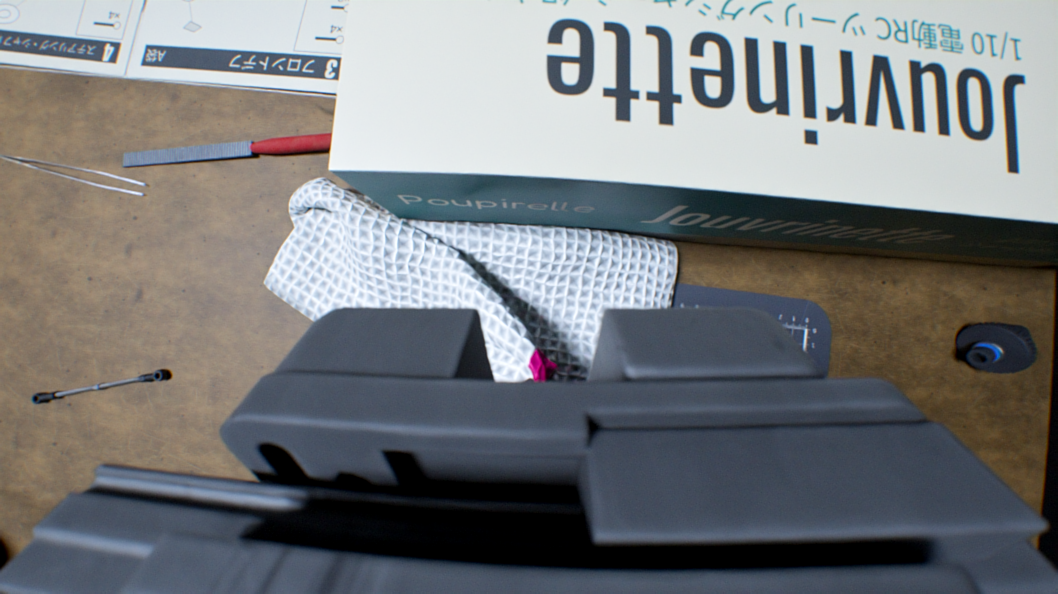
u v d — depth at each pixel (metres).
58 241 0.214
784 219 0.137
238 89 0.218
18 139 0.217
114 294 0.213
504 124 0.110
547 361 0.140
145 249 0.214
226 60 0.214
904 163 0.110
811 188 0.109
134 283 0.214
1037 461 0.212
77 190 0.216
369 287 0.182
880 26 0.111
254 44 0.214
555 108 0.110
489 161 0.109
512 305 0.195
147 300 0.213
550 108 0.110
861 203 0.109
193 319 0.213
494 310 0.151
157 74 0.215
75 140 0.217
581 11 0.111
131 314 0.213
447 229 0.182
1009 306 0.215
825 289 0.215
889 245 0.170
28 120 0.217
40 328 0.213
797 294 0.215
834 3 0.112
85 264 0.214
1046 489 0.939
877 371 0.213
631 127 0.110
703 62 0.111
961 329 0.214
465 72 0.110
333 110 0.218
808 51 0.111
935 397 0.213
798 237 0.168
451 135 0.109
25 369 0.212
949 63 0.111
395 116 0.110
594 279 0.189
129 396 0.211
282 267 0.189
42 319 0.213
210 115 0.217
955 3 0.112
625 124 0.110
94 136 0.217
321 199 0.169
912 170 0.110
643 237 0.199
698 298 0.211
